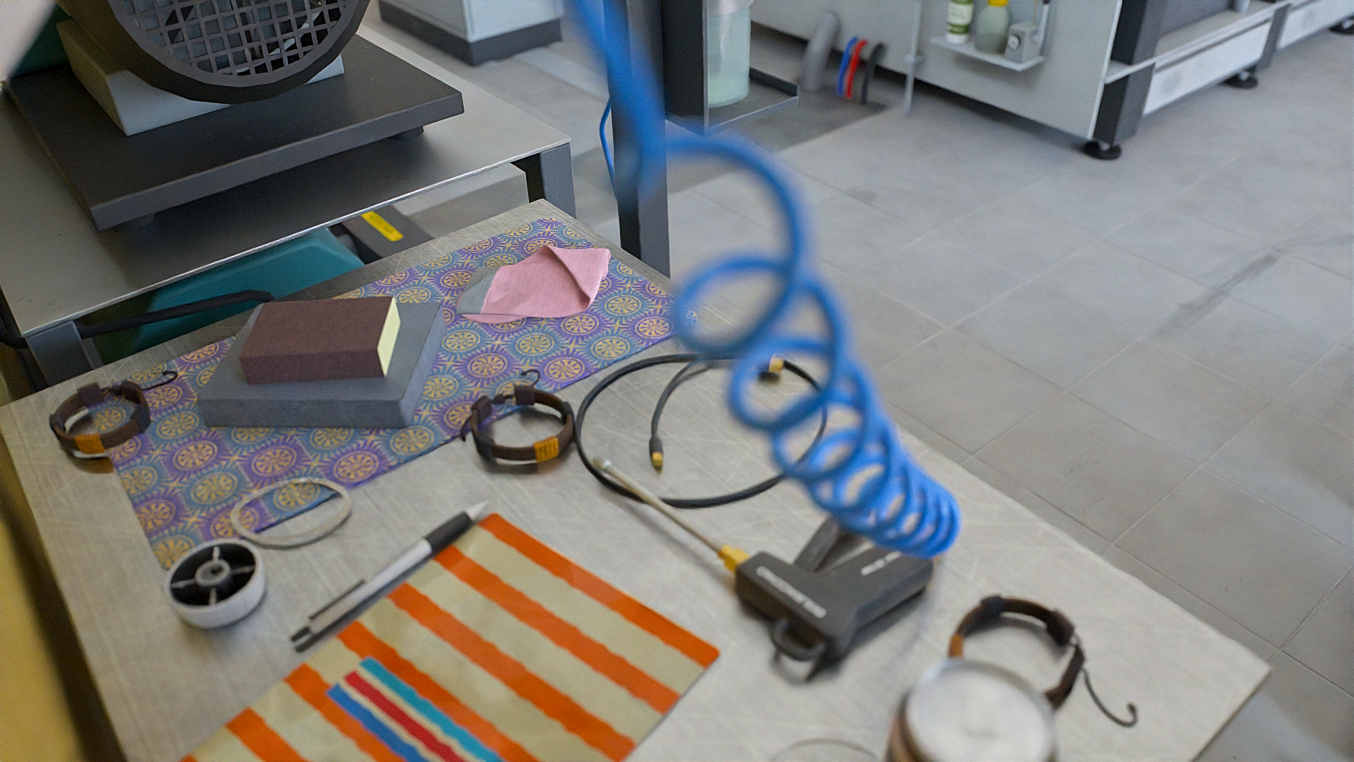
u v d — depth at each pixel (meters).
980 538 0.602
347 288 0.853
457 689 0.528
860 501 0.334
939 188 2.809
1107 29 2.585
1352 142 2.994
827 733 0.501
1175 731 0.493
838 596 0.541
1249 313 2.277
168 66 0.850
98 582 0.595
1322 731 1.422
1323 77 3.417
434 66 1.276
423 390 0.732
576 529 0.620
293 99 1.045
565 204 1.125
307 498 0.646
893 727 0.389
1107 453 1.918
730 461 0.665
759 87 1.308
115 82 0.953
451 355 0.767
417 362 0.718
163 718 0.518
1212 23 2.992
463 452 0.680
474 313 0.806
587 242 0.897
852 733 0.501
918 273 2.455
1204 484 1.841
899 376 2.131
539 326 0.794
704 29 1.132
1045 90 2.808
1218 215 2.647
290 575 0.596
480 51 3.673
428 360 0.745
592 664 0.538
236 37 0.968
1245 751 1.404
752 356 0.279
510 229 0.926
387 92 1.049
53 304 0.851
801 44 3.775
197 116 1.020
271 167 0.952
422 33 3.918
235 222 0.957
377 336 0.701
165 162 0.932
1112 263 2.467
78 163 0.940
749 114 1.242
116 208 0.878
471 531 0.618
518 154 1.055
